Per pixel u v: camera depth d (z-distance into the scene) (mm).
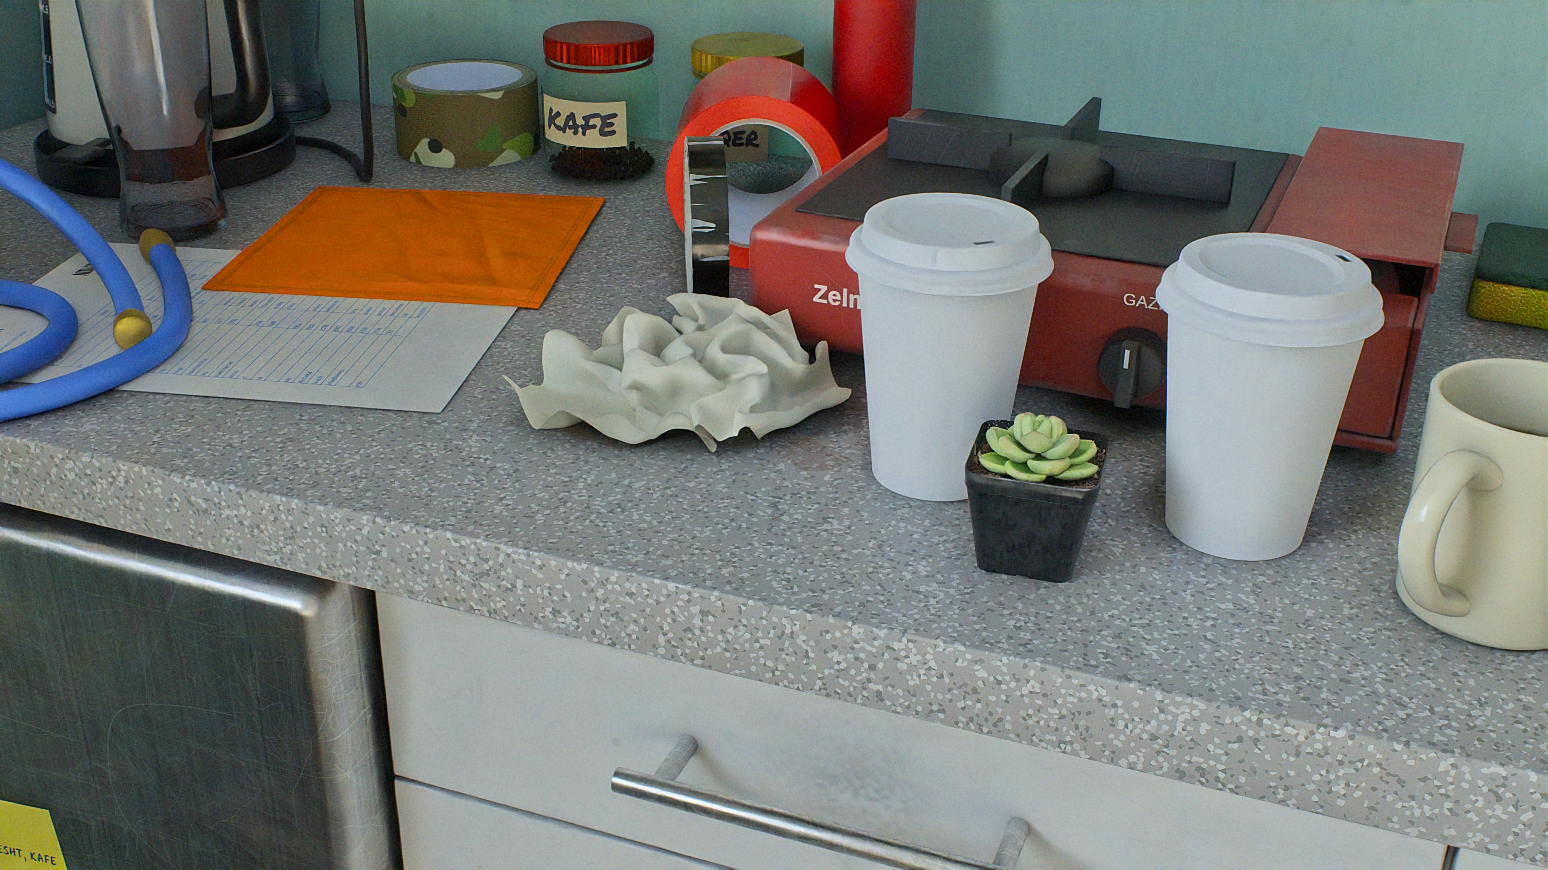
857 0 1083
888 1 1081
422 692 845
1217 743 639
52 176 1164
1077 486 697
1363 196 884
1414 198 882
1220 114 1134
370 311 971
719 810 744
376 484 782
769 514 760
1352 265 696
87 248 966
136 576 829
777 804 788
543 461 805
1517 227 1036
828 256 871
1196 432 709
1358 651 665
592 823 839
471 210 1134
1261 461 700
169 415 846
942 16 1178
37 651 882
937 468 763
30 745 918
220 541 796
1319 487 791
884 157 989
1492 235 1022
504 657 814
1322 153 955
